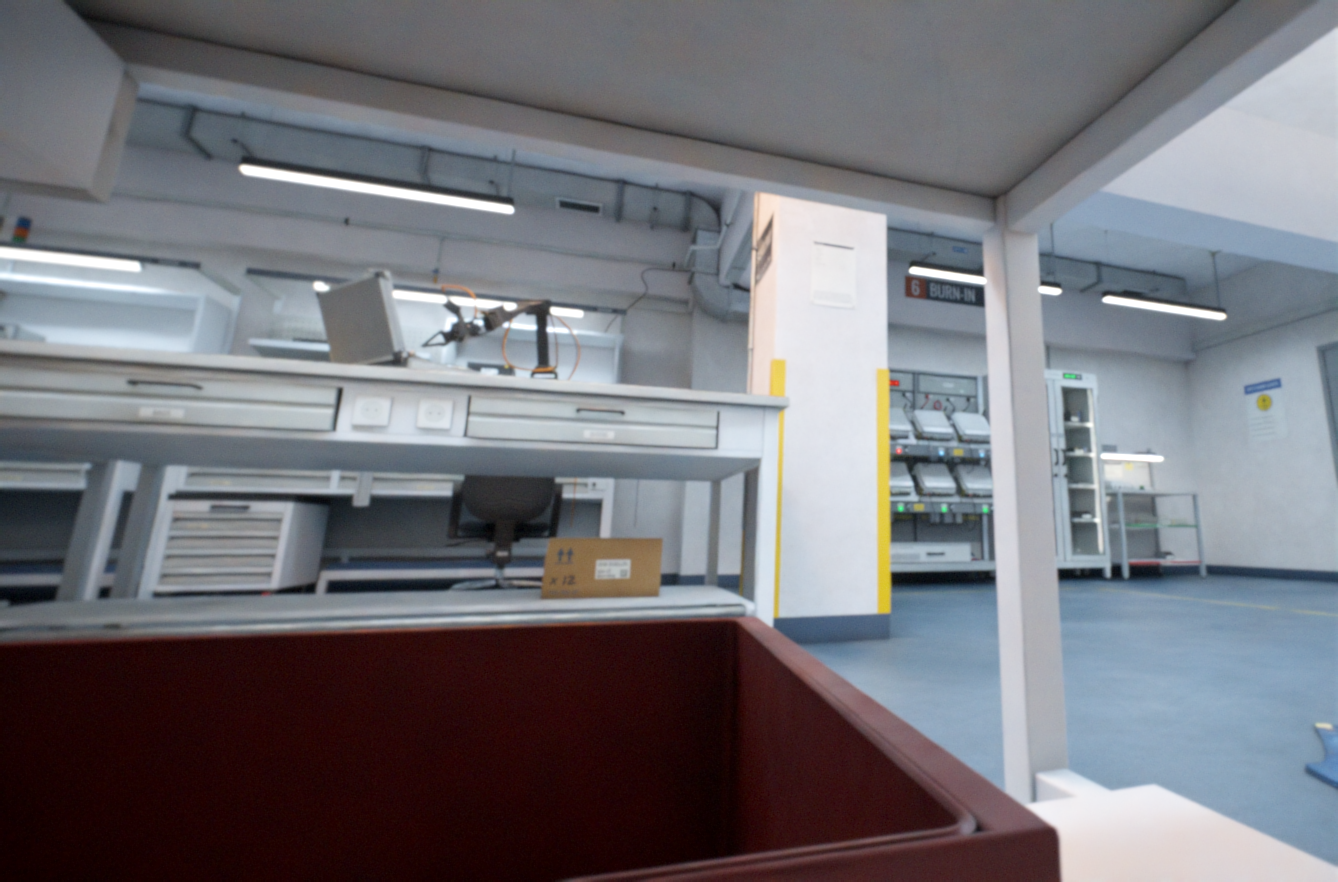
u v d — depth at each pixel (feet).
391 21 1.836
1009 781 2.372
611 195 17.348
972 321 21.941
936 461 19.904
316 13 1.808
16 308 14.057
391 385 6.193
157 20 1.835
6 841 0.904
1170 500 23.911
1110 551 22.568
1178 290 23.771
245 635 1.026
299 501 12.823
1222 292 24.230
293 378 5.942
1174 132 2.048
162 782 0.963
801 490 8.804
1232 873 1.458
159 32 1.879
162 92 14.105
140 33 1.857
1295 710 5.291
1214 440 24.037
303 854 0.992
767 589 6.983
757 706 0.976
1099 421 21.277
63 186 1.738
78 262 13.329
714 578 10.230
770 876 0.314
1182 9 1.786
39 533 13.361
